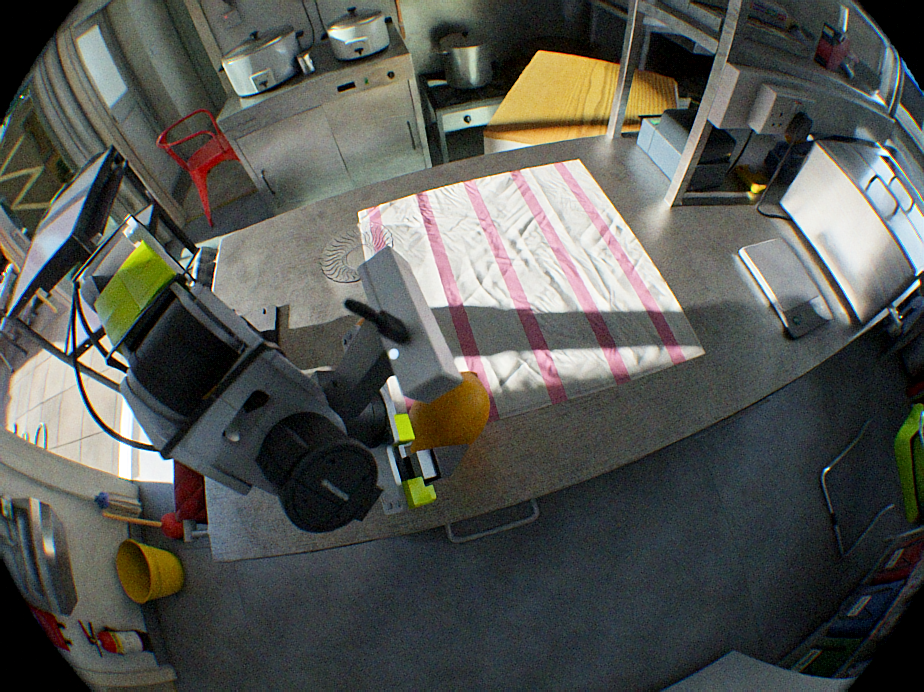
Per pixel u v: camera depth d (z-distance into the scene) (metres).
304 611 1.120
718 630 0.944
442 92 1.880
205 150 1.896
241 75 1.165
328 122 1.467
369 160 1.729
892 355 1.311
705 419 0.485
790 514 1.099
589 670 0.959
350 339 0.322
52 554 0.485
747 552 1.071
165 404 0.157
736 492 1.190
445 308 0.603
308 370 0.574
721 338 0.540
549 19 1.708
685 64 2.078
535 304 0.595
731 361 0.520
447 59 1.585
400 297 0.193
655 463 1.290
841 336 0.513
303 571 1.196
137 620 0.909
